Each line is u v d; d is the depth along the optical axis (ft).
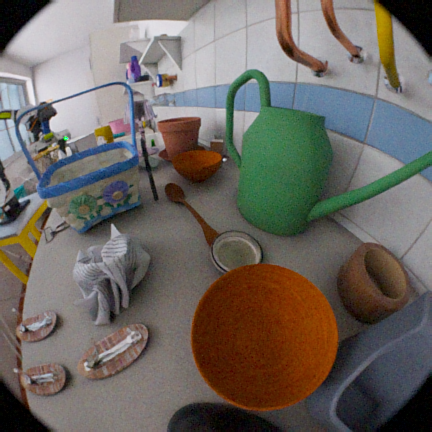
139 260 0.578
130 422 0.204
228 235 0.749
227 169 1.427
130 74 3.345
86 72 5.590
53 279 0.560
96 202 0.731
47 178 0.636
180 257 0.706
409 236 0.452
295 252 0.707
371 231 0.662
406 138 0.356
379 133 0.472
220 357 0.356
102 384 0.285
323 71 0.558
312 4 0.313
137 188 0.896
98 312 0.436
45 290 0.505
